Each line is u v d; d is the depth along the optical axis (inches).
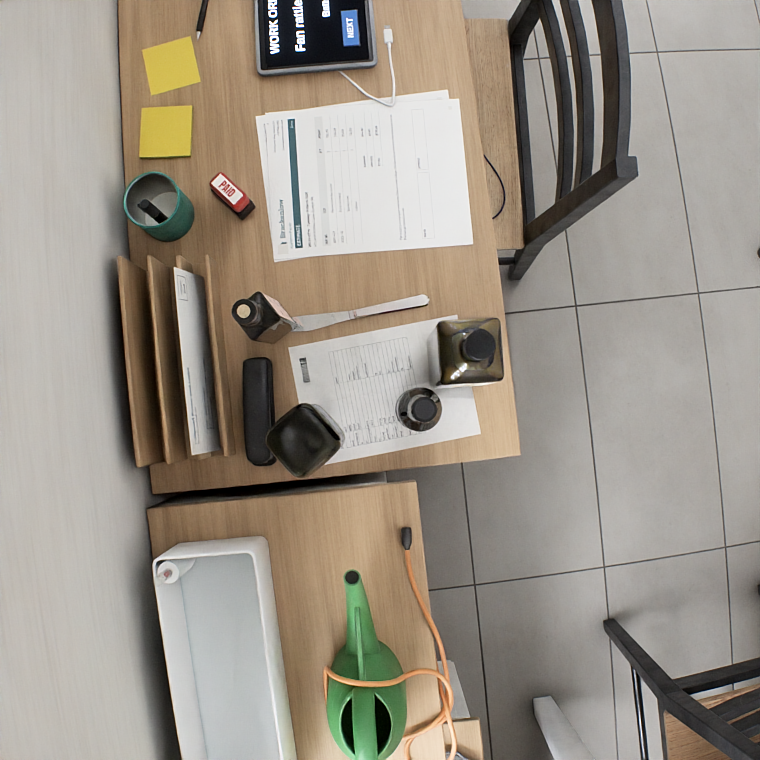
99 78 43.41
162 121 46.88
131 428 43.85
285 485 51.13
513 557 75.50
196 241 46.85
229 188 44.37
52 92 35.82
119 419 41.91
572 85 77.95
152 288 42.47
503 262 69.12
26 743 25.54
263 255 46.81
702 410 76.26
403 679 40.10
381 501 44.51
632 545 75.56
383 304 46.38
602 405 76.28
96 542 36.05
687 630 75.10
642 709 67.06
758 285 76.91
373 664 40.00
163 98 47.32
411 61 47.45
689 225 77.22
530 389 76.35
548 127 77.70
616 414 76.23
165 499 48.99
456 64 47.44
